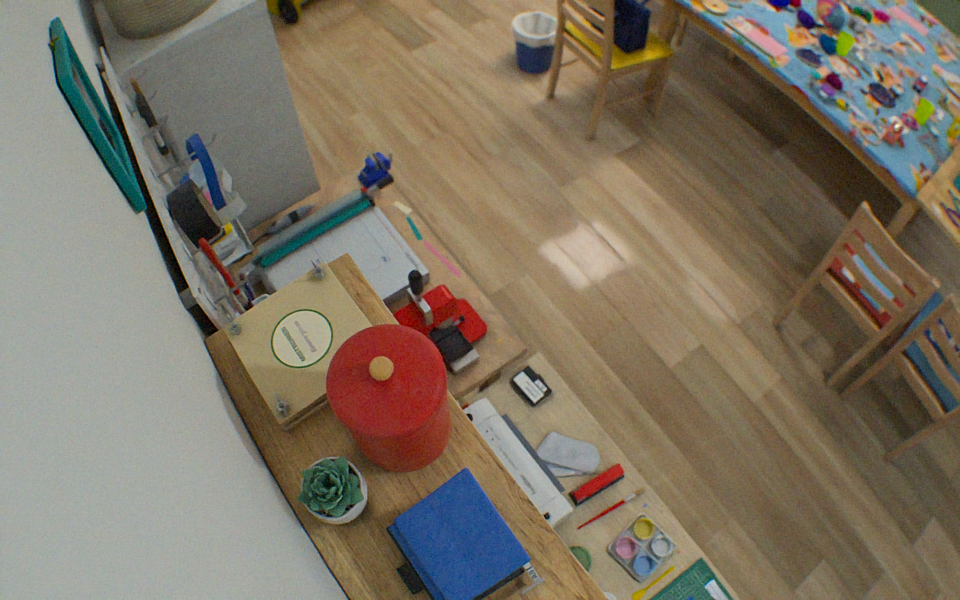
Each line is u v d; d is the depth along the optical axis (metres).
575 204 2.748
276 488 0.628
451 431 0.677
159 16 1.144
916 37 2.413
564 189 2.789
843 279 2.036
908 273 1.640
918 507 2.037
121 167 0.639
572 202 2.753
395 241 1.656
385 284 1.594
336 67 3.238
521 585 0.597
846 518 2.048
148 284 0.560
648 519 1.366
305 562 0.518
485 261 2.610
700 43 3.357
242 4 1.223
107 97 0.969
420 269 1.614
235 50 1.301
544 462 1.426
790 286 2.545
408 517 0.583
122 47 1.186
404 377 0.548
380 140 2.949
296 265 1.626
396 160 2.883
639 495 1.420
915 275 1.618
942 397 1.799
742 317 2.474
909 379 1.900
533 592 0.593
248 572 0.334
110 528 0.194
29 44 0.420
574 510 1.408
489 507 0.560
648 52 2.614
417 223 1.744
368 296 0.757
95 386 0.265
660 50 2.625
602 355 2.404
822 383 2.324
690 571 1.323
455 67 3.206
